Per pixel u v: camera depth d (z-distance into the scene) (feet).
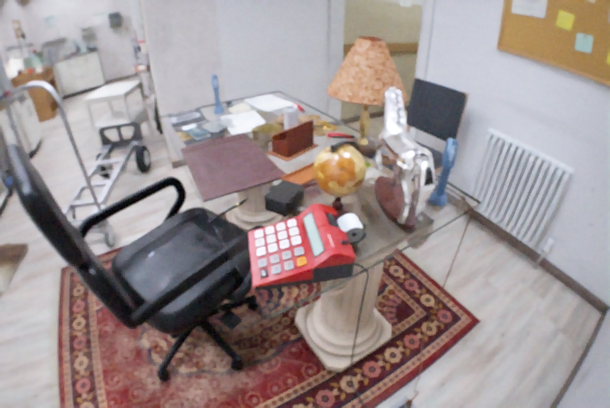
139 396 3.745
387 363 4.228
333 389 3.945
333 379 4.073
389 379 4.011
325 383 4.027
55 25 17.257
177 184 4.533
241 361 4.129
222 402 3.782
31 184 1.652
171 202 7.820
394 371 4.109
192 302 3.238
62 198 8.110
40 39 17.123
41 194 1.692
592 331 4.064
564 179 4.392
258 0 7.905
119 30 20.118
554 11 3.774
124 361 4.192
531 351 4.044
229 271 3.614
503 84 5.276
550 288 5.045
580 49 3.644
